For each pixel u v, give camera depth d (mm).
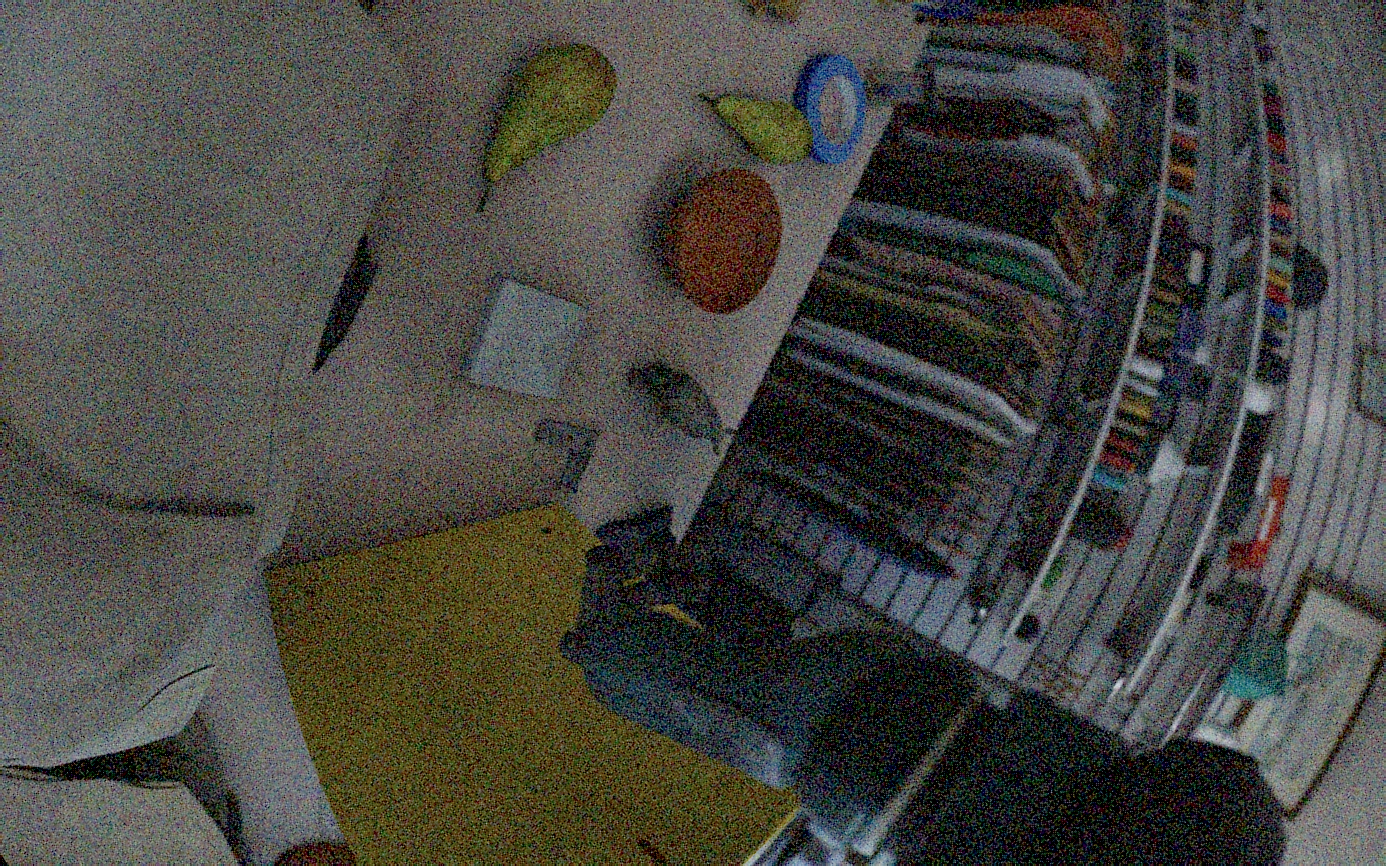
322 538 245
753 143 396
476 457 329
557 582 311
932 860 70
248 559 118
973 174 1224
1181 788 53
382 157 145
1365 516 655
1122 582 1112
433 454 300
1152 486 1140
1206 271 1060
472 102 235
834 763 97
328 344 212
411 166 225
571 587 310
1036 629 1053
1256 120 959
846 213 1416
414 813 129
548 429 369
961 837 72
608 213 344
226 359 102
